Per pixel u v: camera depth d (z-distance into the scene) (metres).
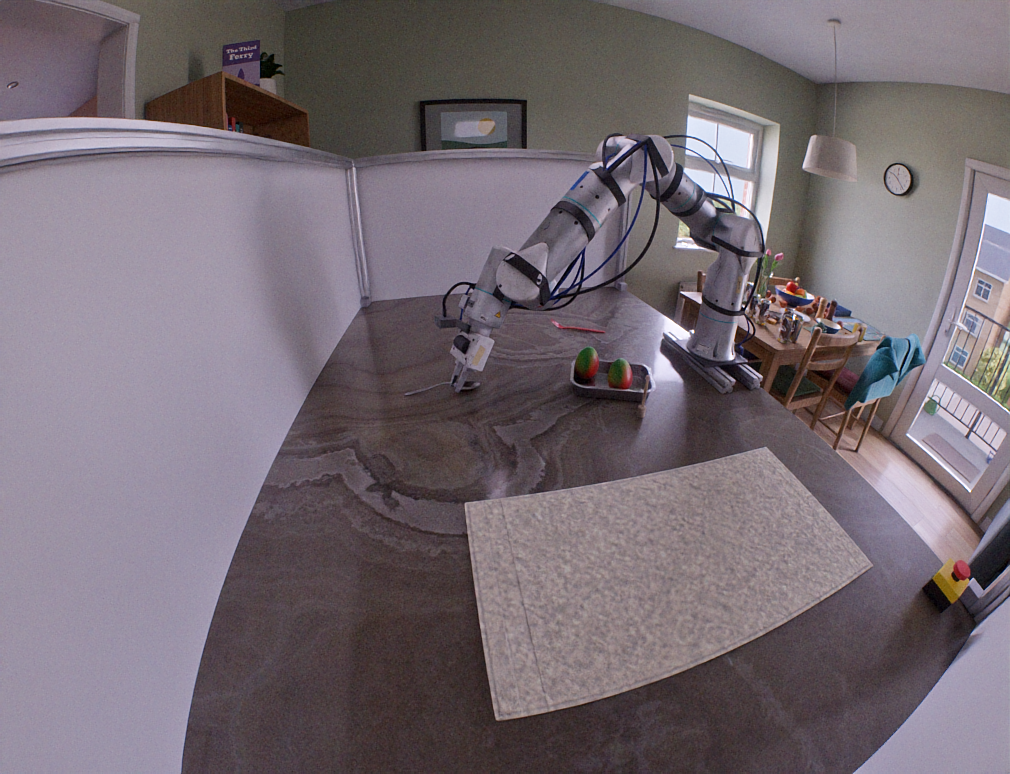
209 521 0.424
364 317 1.433
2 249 0.089
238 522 0.504
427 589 0.463
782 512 0.551
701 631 0.389
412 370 1.028
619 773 0.245
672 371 1.027
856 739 0.191
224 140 0.421
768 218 2.402
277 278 0.747
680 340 1.114
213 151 0.399
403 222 1.469
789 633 0.359
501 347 1.160
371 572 0.480
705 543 0.516
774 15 1.082
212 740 0.206
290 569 0.464
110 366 0.262
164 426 0.358
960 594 0.257
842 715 0.229
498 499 0.615
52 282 0.163
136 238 0.291
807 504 0.558
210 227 0.464
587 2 1.428
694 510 0.578
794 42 1.295
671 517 0.569
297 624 0.387
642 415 0.825
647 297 2.581
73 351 0.202
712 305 0.940
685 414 0.838
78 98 0.723
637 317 1.422
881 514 0.503
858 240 1.954
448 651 0.384
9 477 0.103
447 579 0.480
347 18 1.260
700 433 0.772
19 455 0.120
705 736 0.266
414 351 1.138
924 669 0.221
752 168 2.352
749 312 1.729
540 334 1.253
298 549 0.498
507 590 0.464
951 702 0.117
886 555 0.422
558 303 1.555
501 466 0.693
